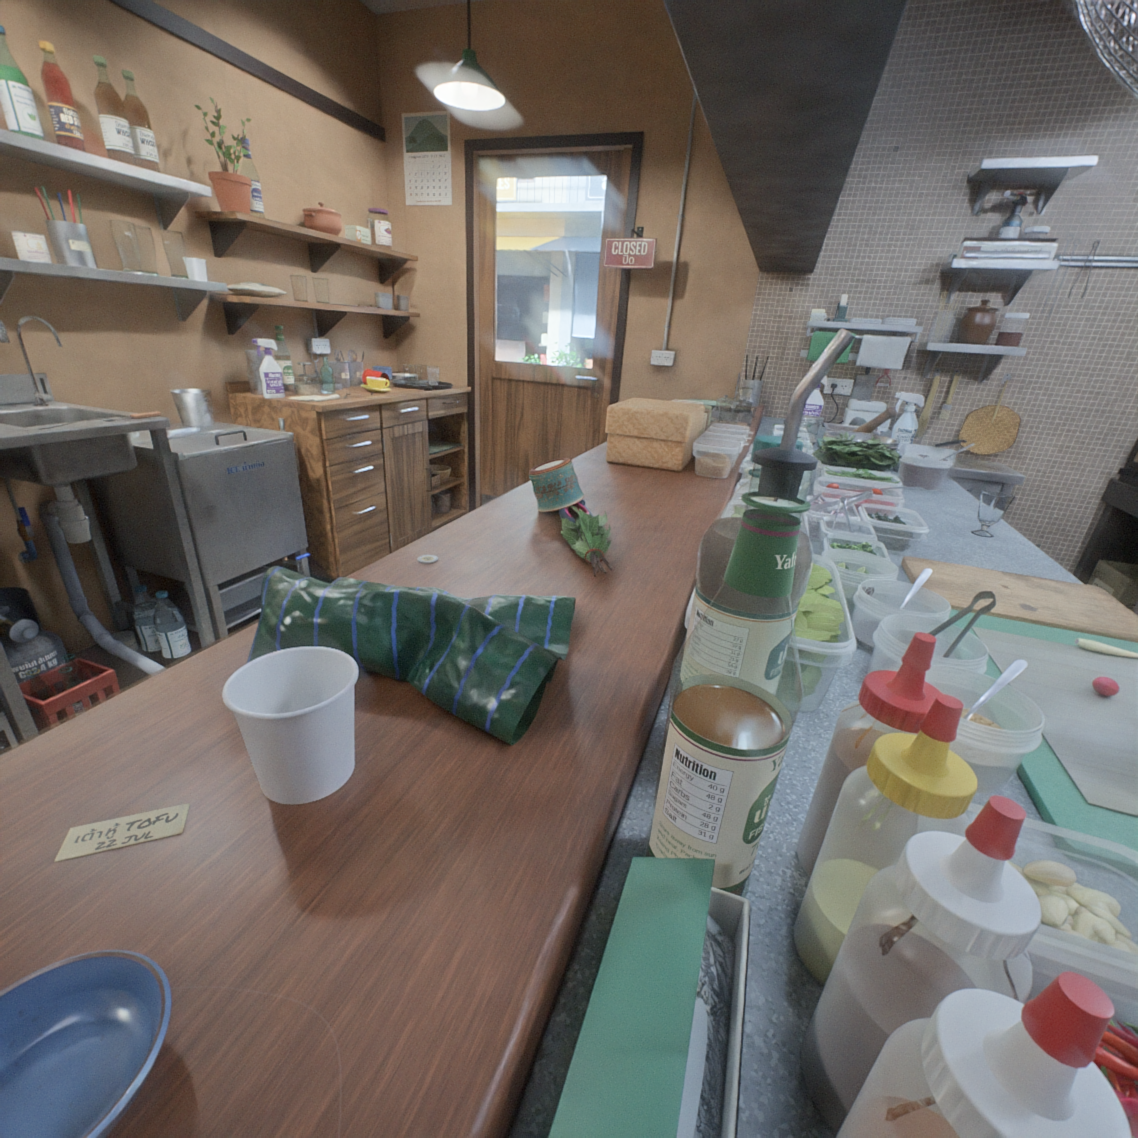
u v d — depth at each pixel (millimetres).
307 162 2677
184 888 297
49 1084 215
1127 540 2558
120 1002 239
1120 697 601
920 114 2321
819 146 1000
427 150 3042
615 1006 244
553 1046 288
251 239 2485
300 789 347
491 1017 250
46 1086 215
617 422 1303
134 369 2139
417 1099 222
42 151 1615
